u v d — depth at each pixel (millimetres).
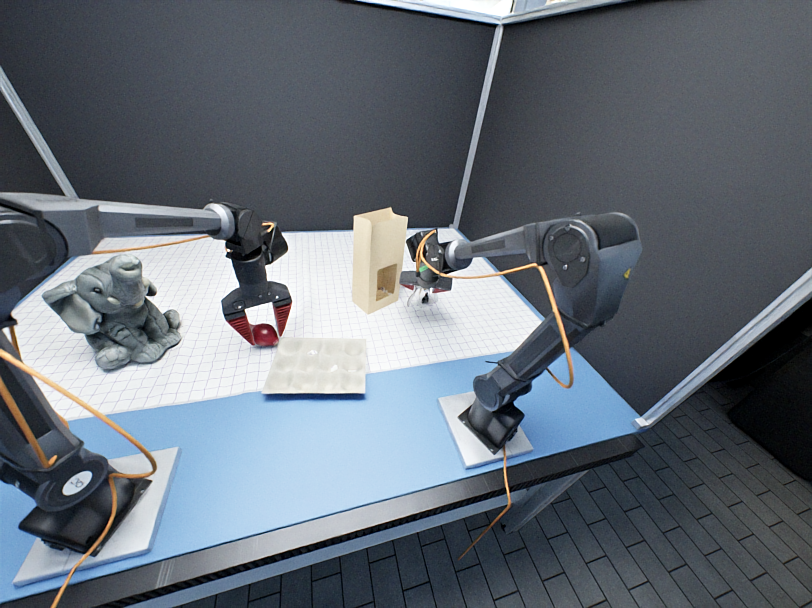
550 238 323
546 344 381
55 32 746
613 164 658
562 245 314
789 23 406
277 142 1015
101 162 928
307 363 673
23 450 302
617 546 1146
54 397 568
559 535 1159
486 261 1166
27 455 304
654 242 594
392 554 1067
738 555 1158
